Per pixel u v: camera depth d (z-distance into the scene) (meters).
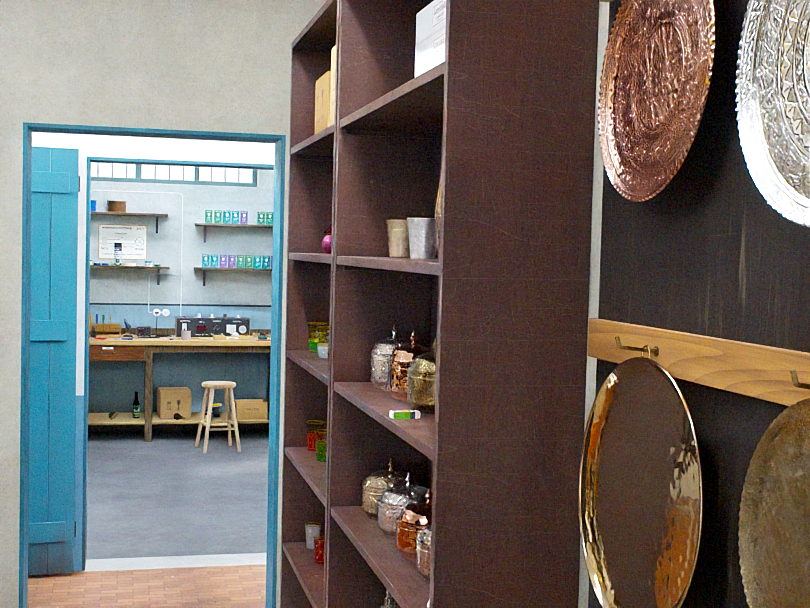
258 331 10.342
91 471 8.329
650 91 1.561
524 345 1.834
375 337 2.740
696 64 1.437
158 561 6.019
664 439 1.517
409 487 2.461
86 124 4.165
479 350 1.816
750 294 1.359
